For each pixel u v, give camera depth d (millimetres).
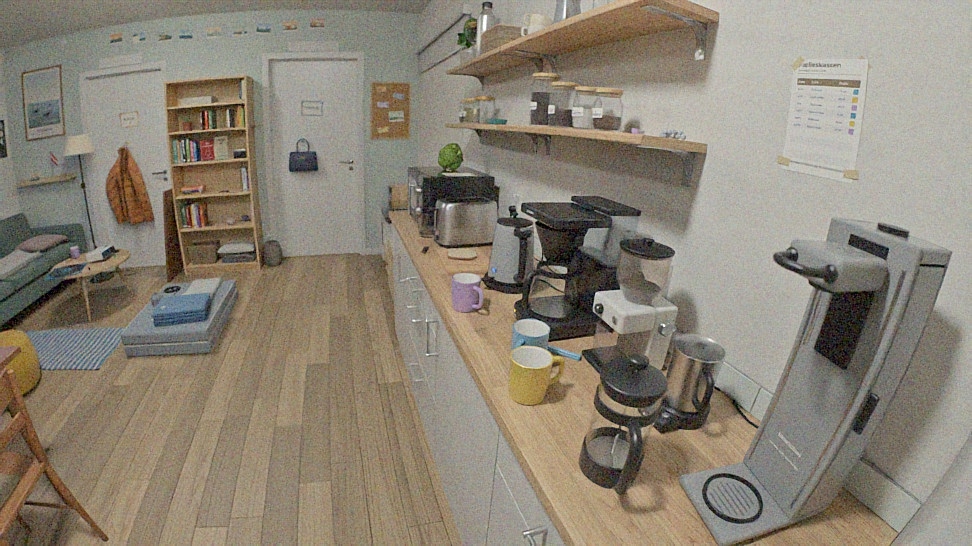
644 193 1034
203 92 3327
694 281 884
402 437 1851
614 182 1156
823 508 452
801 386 468
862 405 372
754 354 723
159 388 1966
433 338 1406
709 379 621
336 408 2014
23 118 2723
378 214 4267
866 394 362
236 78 3219
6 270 2201
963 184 331
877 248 353
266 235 4015
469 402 1013
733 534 441
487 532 937
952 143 337
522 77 1681
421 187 1895
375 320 2978
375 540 1306
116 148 3273
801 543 421
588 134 928
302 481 1534
